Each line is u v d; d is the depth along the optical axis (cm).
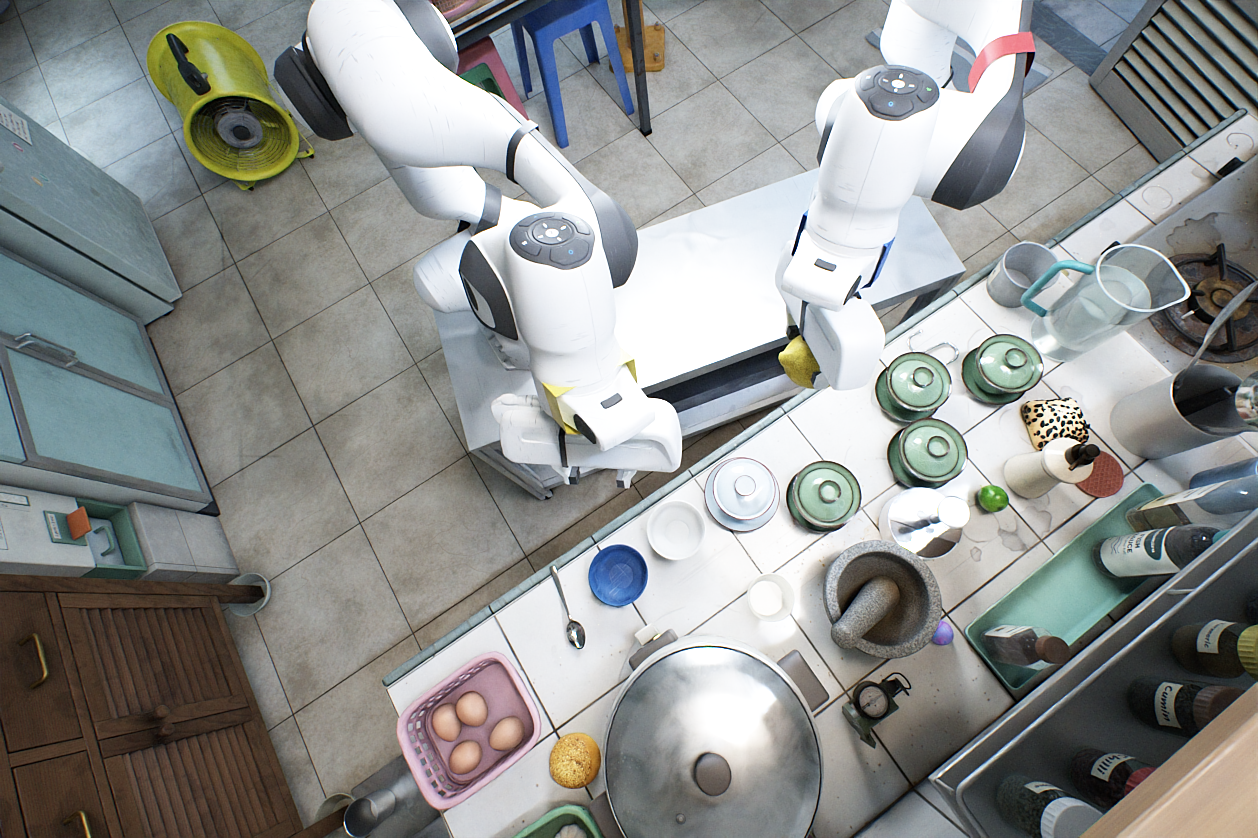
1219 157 129.7
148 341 199.1
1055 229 200.8
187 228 226.2
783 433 99.6
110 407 164.3
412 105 55.4
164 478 167.1
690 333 128.4
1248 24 168.9
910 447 90.4
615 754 67.3
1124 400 94.9
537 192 60.9
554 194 59.0
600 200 56.0
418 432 192.4
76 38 265.6
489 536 179.7
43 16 272.0
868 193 50.1
